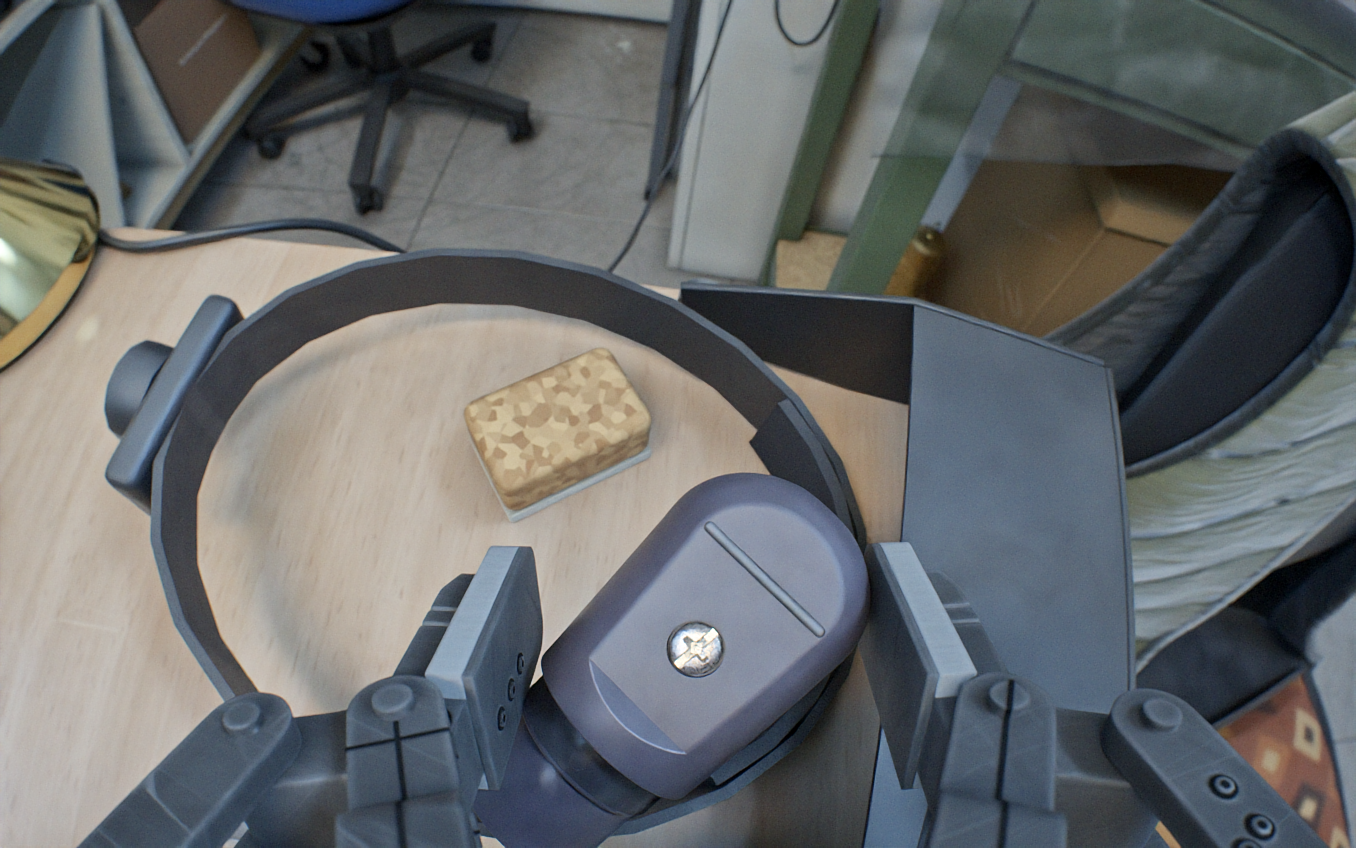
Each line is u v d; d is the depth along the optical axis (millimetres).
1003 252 791
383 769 67
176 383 165
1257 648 494
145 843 53
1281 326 208
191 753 66
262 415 223
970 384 189
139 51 909
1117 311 306
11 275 208
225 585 193
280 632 189
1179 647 492
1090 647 156
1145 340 329
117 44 834
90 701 169
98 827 53
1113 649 156
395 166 1337
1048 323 717
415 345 242
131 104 943
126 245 248
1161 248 592
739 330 232
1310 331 199
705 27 827
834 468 202
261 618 190
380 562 203
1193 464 250
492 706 91
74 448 208
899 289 946
